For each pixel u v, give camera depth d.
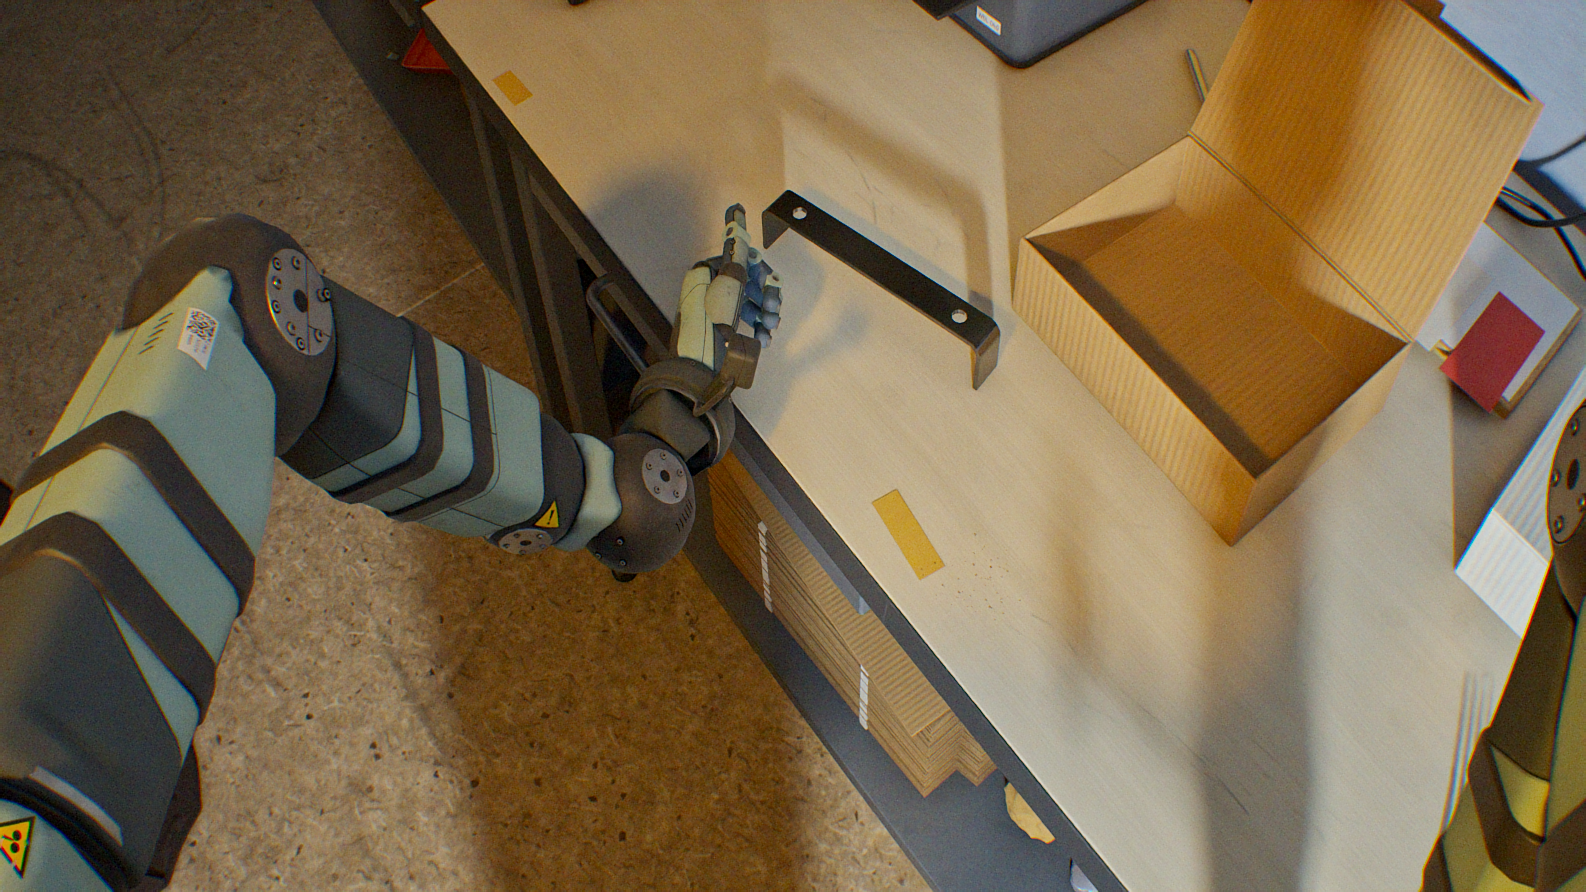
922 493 0.811
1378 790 0.677
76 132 2.520
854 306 0.902
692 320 0.771
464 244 2.236
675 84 1.051
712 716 1.707
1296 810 0.675
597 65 1.071
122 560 0.333
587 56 1.079
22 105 2.606
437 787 1.649
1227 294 0.897
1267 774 0.689
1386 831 0.662
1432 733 0.695
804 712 1.461
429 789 1.647
